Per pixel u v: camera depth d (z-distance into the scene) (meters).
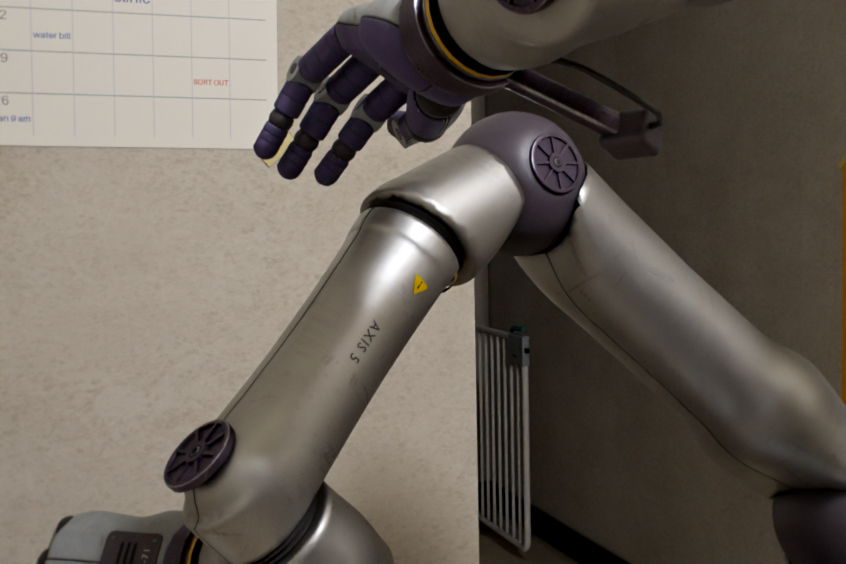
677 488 3.230
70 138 1.147
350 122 0.679
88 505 1.173
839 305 2.540
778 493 0.864
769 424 0.785
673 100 3.167
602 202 0.740
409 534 1.292
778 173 2.731
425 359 1.287
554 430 4.002
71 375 1.161
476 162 0.704
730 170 2.920
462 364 1.302
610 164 3.531
